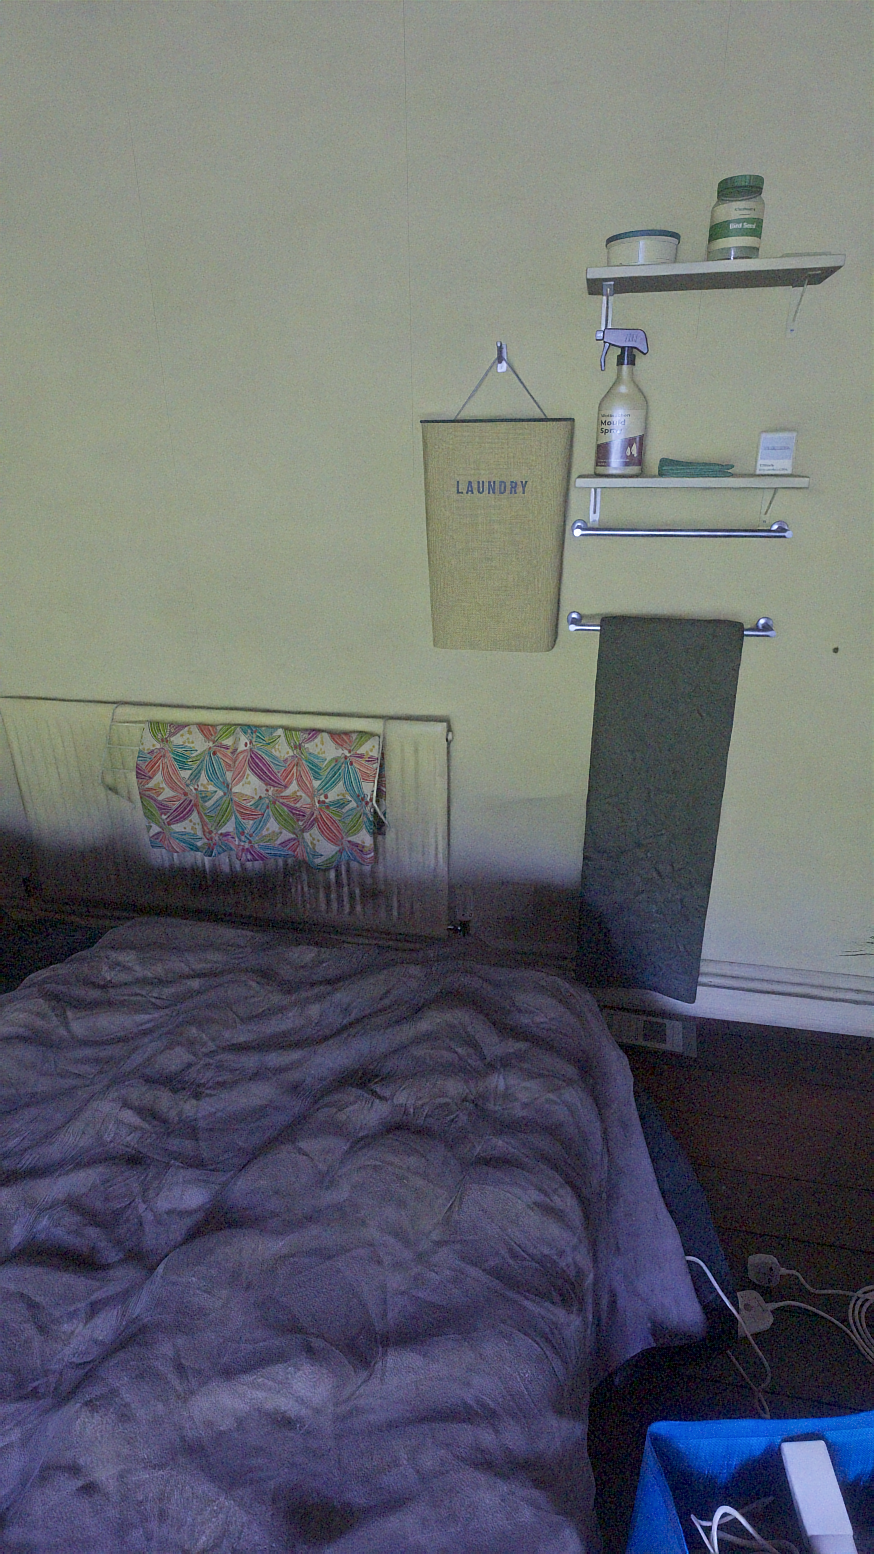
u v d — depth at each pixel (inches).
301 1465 23.07
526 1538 22.75
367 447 66.37
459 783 76.65
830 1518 34.74
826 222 54.61
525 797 75.83
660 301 58.29
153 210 62.70
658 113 54.15
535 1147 34.47
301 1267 27.72
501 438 59.51
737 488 62.02
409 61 55.79
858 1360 50.34
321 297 62.69
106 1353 26.08
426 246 59.92
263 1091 37.20
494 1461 23.96
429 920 80.17
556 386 61.80
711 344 58.69
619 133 54.99
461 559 63.92
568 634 69.03
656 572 65.61
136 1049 39.96
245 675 76.78
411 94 56.49
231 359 65.84
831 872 72.60
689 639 62.70
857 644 64.65
